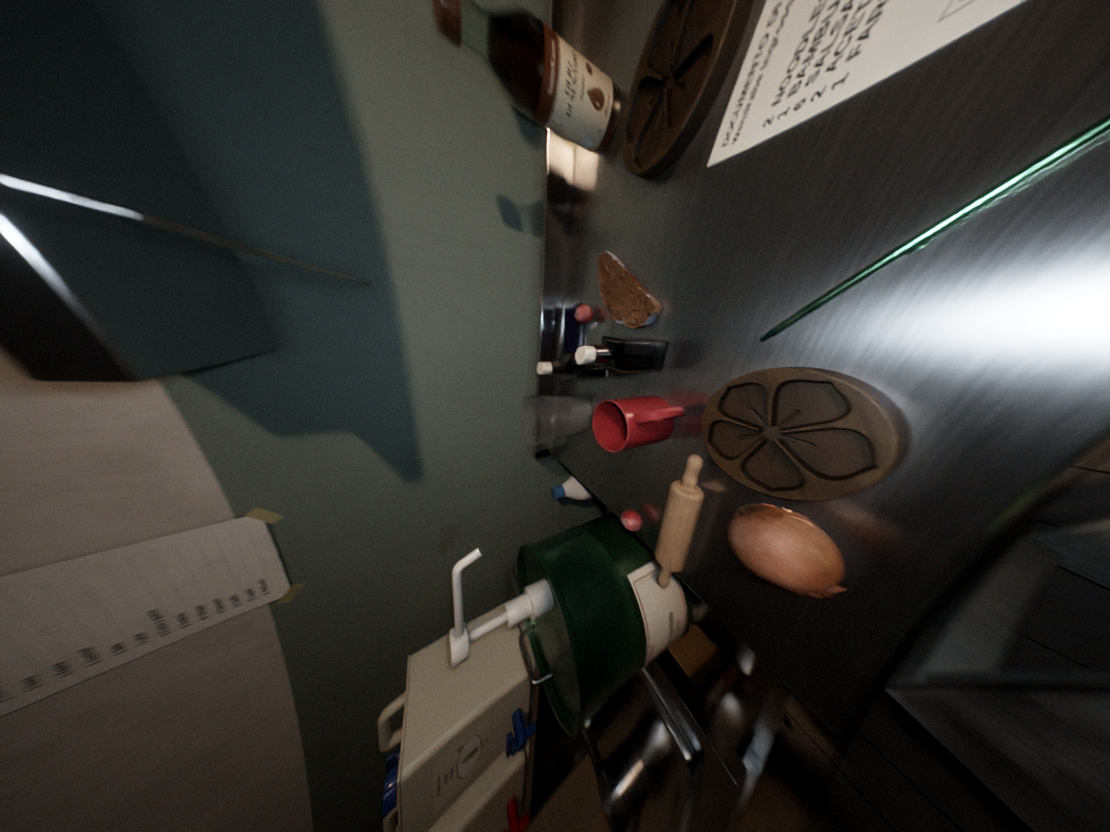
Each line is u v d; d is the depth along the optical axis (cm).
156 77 35.5
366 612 68.4
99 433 41.2
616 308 44.5
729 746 57.3
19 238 20.7
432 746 59.7
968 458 20.7
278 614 59.0
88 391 39.7
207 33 36.0
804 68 25.8
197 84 36.3
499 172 50.3
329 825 86.3
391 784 62.2
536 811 94.1
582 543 56.3
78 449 41.2
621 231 43.7
